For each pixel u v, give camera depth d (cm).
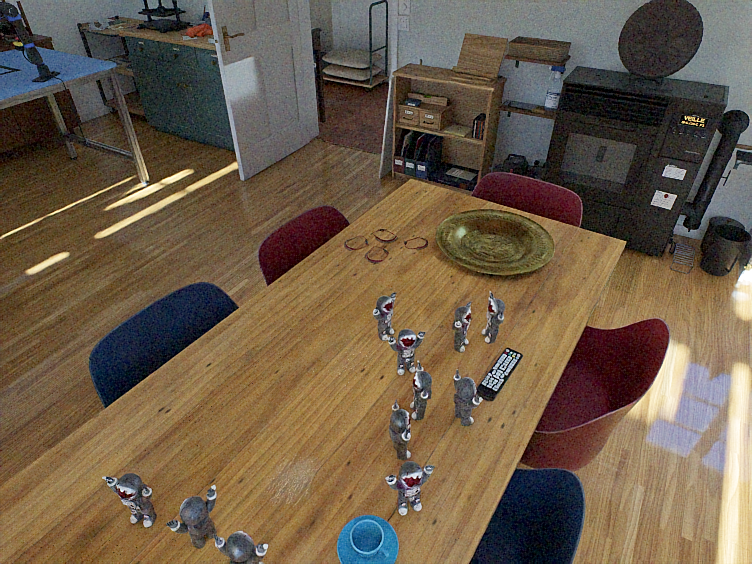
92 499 106.8
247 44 346.3
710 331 254.8
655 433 207.5
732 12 254.4
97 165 410.5
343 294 160.1
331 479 110.1
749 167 286.4
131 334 147.2
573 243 182.4
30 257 308.5
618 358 162.8
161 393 129.1
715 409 216.9
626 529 176.6
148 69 422.0
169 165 409.9
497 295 159.4
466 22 322.2
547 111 317.6
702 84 266.5
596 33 289.2
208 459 114.1
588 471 194.2
